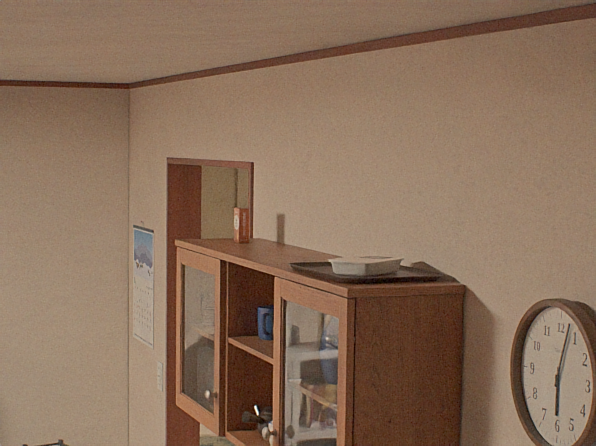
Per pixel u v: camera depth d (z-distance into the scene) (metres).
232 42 3.227
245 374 3.445
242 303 3.425
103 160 5.538
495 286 2.567
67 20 2.678
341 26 2.746
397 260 2.837
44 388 5.521
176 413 5.019
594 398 2.159
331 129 3.375
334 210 3.365
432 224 2.828
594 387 2.158
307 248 3.556
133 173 5.513
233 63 4.079
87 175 5.516
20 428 5.494
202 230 5.382
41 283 5.478
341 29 2.818
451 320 2.678
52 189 5.462
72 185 5.495
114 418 5.655
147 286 5.292
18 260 5.431
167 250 4.949
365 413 2.618
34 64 4.233
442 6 2.316
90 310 5.572
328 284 2.666
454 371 2.691
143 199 5.349
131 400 5.623
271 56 3.728
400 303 2.628
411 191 2.925
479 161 2.621
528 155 2.438
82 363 5.578
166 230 4.955
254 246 3.584
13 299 5.436
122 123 5.557
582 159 2.264
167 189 4.931
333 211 3.372
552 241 2.363
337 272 2.796
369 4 2.306
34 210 5.440
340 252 3.331
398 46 2.959
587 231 2.253
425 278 2.719
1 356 5.436
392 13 2.457
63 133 5.460
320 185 3.456
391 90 3.018
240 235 3.678
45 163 5.441
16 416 5.483
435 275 2.723
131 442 5.641
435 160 2.809
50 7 2.417
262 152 3.903
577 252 2.285
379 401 2.628
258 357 3.456
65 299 5.525
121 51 3.590
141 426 5.455
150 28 2.853
